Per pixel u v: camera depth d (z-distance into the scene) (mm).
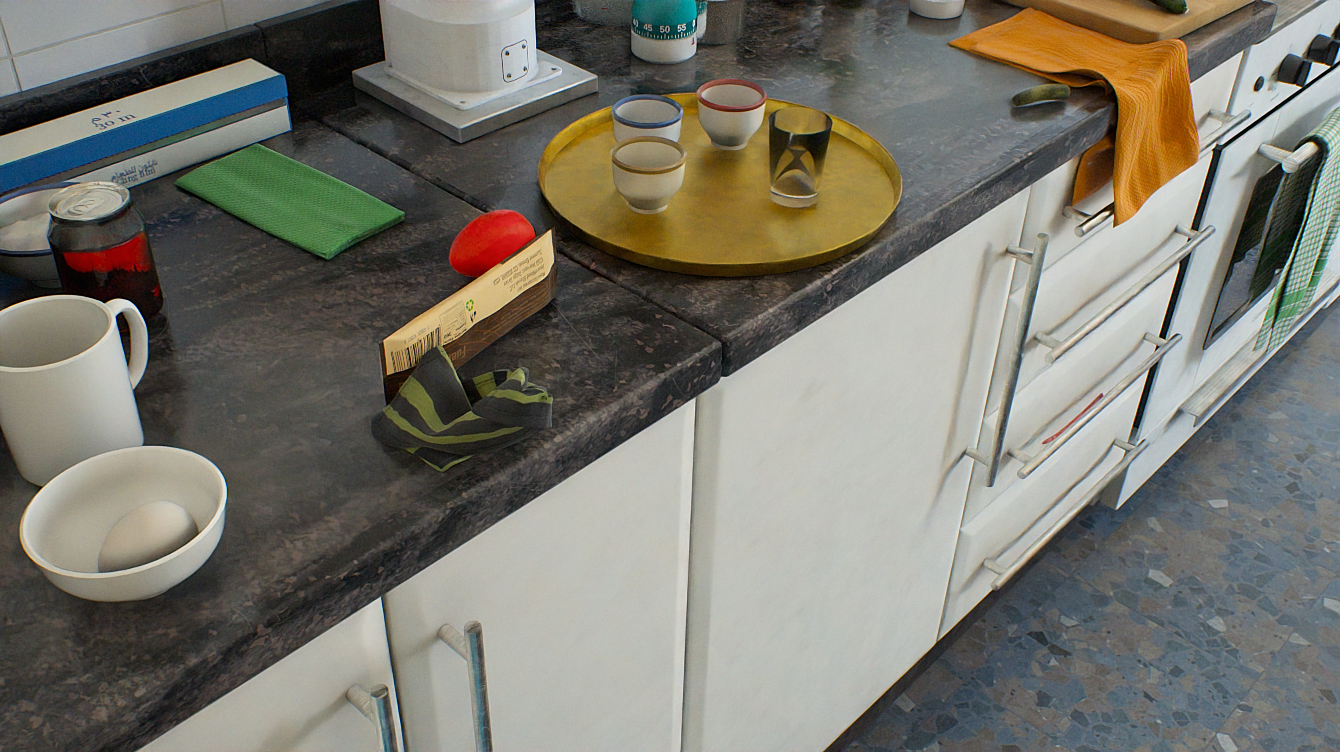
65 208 908
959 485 1512
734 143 1199
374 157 1189
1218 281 1937
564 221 1084
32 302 816
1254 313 2182
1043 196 1338
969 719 1812
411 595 855
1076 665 1895
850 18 1491
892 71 1372
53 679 696
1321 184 1846
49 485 748
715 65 1375
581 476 940
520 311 958
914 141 1240
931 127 1265
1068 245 1445
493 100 1251
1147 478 2133
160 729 710
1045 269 1447
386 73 1297
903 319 1217
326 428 872
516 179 1161
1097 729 1802
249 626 731
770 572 1238
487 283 916
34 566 763
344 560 773
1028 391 1560
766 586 1245
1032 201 1333
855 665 1513
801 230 1091
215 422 875
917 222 1117
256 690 783
